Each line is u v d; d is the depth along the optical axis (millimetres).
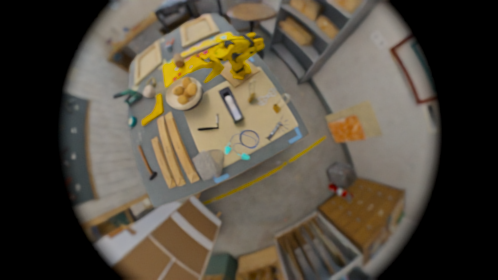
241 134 384
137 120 410
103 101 527
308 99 1363
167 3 395
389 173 563
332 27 514
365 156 899
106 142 512
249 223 1154
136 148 391
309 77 1278
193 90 296
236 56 289
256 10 713
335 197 1074
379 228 326
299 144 1285
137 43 716
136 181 715
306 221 1054
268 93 415
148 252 252
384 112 526
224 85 424
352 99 846
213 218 973
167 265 263
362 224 496
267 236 1121
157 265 222
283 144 395
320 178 1225
